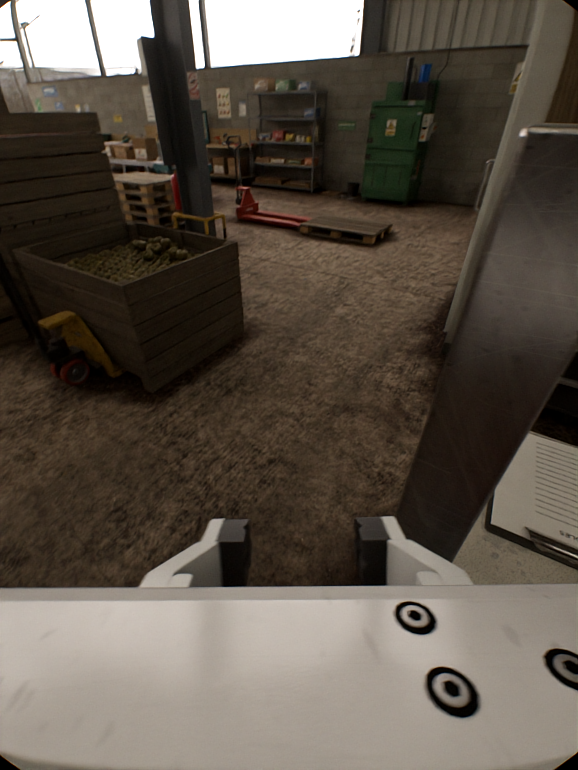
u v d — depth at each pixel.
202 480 1.819
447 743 0.052
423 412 2.232
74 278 2.164
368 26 6.813
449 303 3.514
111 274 2.442
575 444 2.013
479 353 0.140
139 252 2.866
